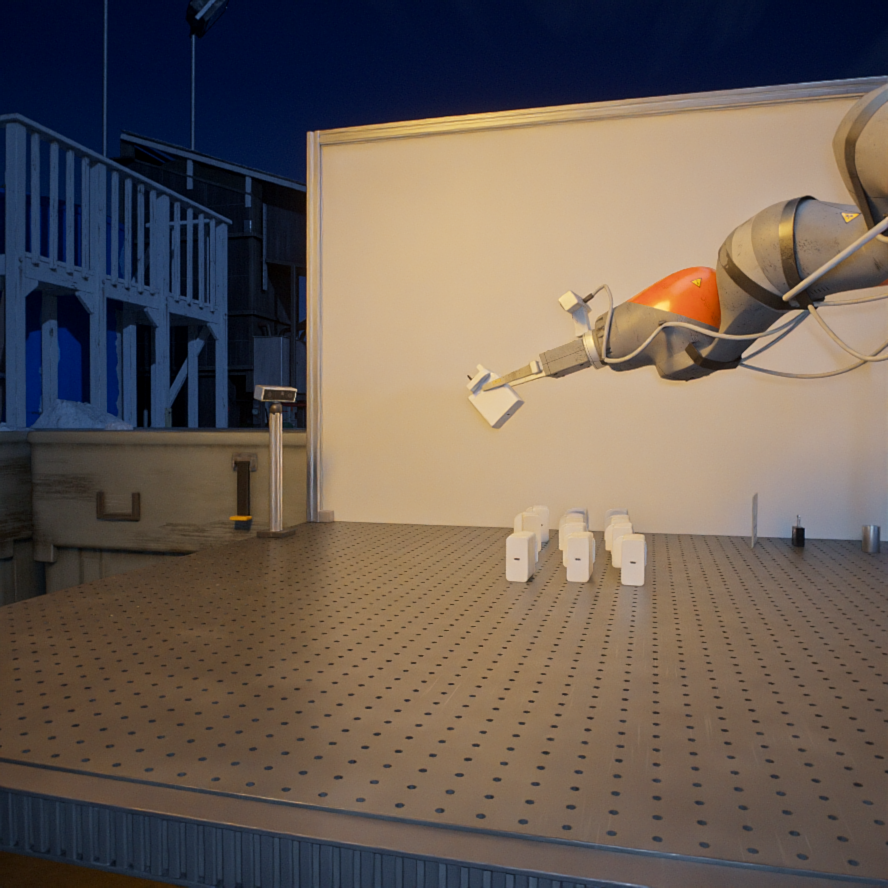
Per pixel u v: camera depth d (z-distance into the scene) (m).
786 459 1.604
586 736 0.579
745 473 1.625
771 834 0.437
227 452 2.040
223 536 2.049
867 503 1.565
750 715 0.619
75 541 2.154
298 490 1.997
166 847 0.470
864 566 1.276
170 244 9.328
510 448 1.753
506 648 0.813
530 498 1.744
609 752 0.550
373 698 0.659
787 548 1.466
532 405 1.738
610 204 1.684
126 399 6.913
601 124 1.685
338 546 1.481
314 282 1.835
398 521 1.826
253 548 1.452
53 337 6.116
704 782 0.502
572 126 1.701
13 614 0.937
